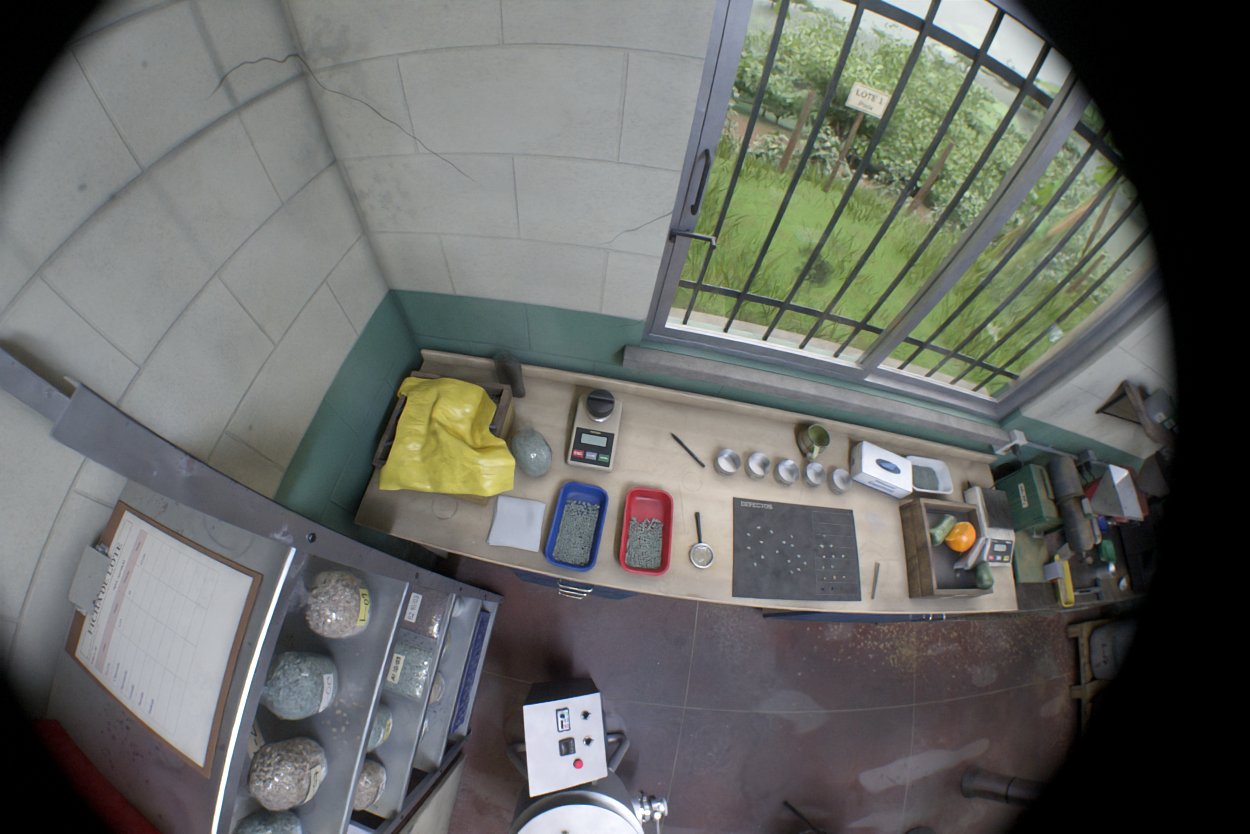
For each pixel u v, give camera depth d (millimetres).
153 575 295
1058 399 689
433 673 814
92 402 131
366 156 659
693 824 1115
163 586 291
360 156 660
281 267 618
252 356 596
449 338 1174
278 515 302
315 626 486
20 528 208
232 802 204
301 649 549
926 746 1132
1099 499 604
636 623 1614
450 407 929
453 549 942
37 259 204
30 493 225
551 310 981
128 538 313
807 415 1090
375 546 1166
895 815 970
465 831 1110
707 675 1475
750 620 1595
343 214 750
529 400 1176
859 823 993
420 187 717
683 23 384
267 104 456
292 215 607
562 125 565
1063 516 745
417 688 781
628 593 1215
